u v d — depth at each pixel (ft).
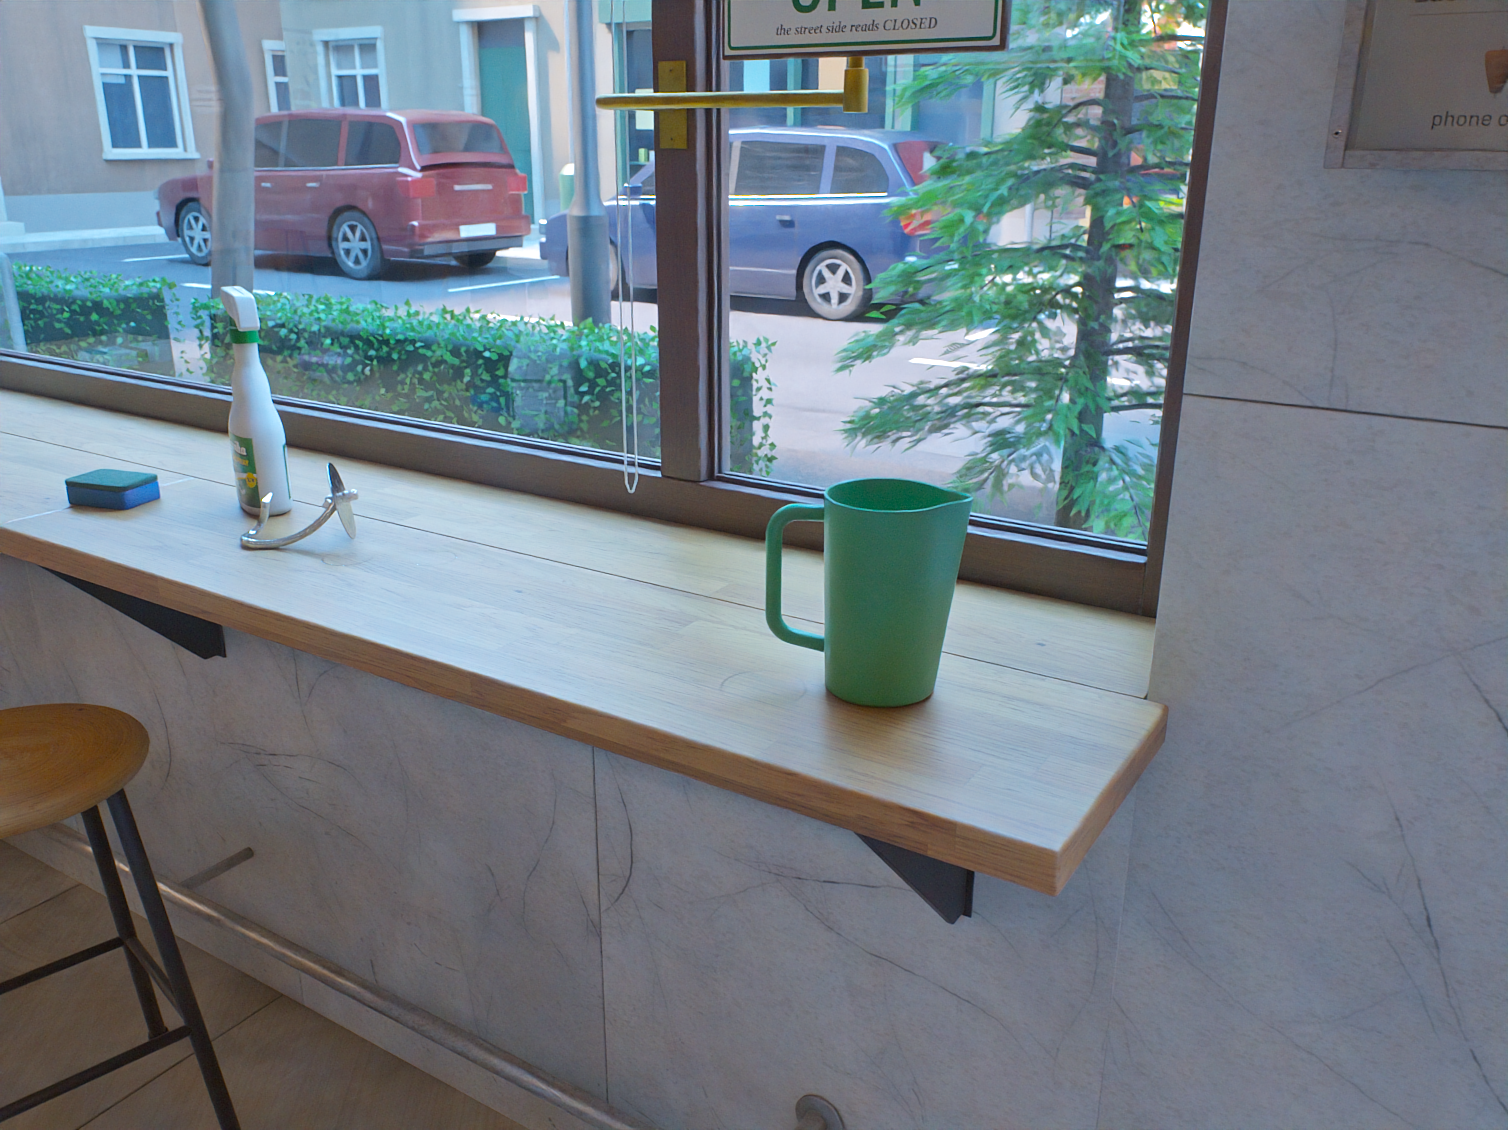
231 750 6.023
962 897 3.855
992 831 2.735
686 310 4.633
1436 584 2.921
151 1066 5.844
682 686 3.448
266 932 5.473
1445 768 3.021
